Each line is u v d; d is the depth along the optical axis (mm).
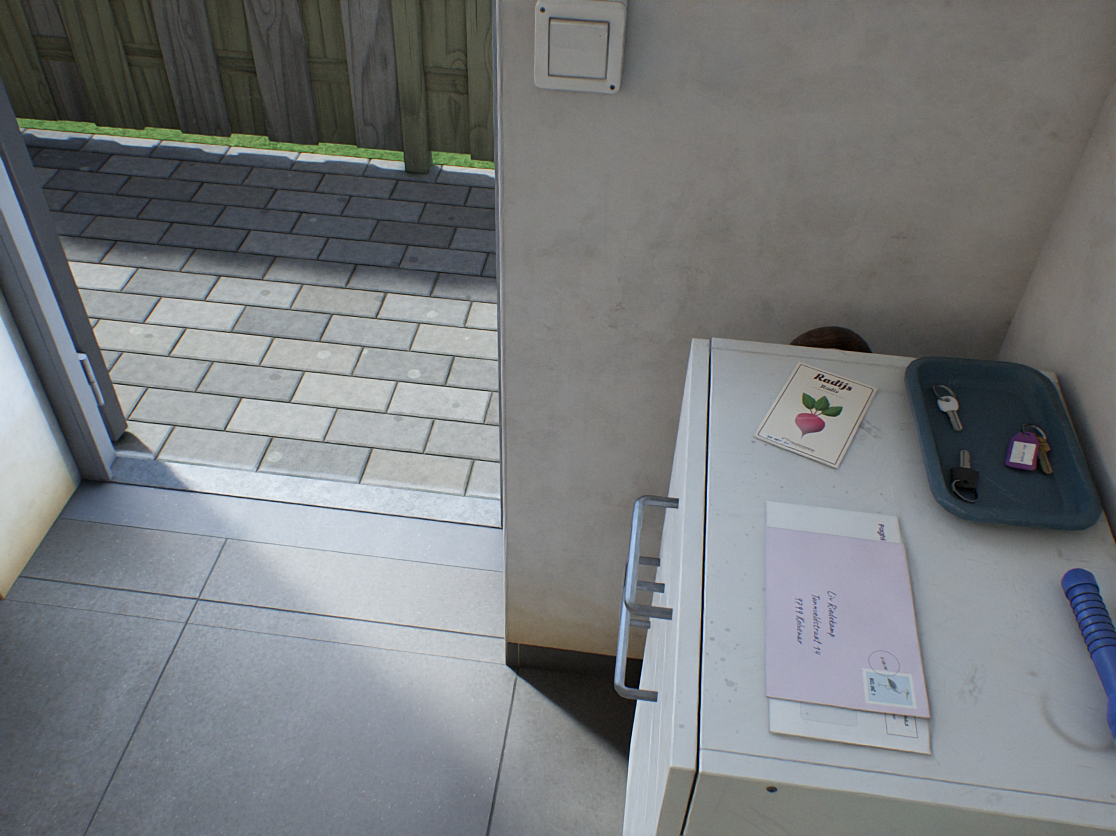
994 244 1082
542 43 961
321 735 1654
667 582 989
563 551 1530
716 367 995
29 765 1605
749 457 904
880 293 1143
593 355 1261
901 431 933
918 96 985
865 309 1161
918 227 1081
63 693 1700
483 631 1810
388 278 2596
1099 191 954
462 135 2923
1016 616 783
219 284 2561
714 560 817
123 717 1670
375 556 1930
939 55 956
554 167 1091
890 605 783
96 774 1596
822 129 1021
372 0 2669
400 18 2674
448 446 2153
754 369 994
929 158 1026
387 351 2381
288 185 2921
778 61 980
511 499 1465
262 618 1820
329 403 2243
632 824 1189
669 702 764
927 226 1079
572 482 1424
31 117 3055
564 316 1226
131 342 2384
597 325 1229
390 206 2851
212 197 2864
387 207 2847
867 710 715
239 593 1859
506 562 1565
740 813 713
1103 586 806
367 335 2423
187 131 3015
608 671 1730
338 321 2460
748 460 901
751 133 1034
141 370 2310
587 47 956
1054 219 1053
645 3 960
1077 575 785
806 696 723
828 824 706
